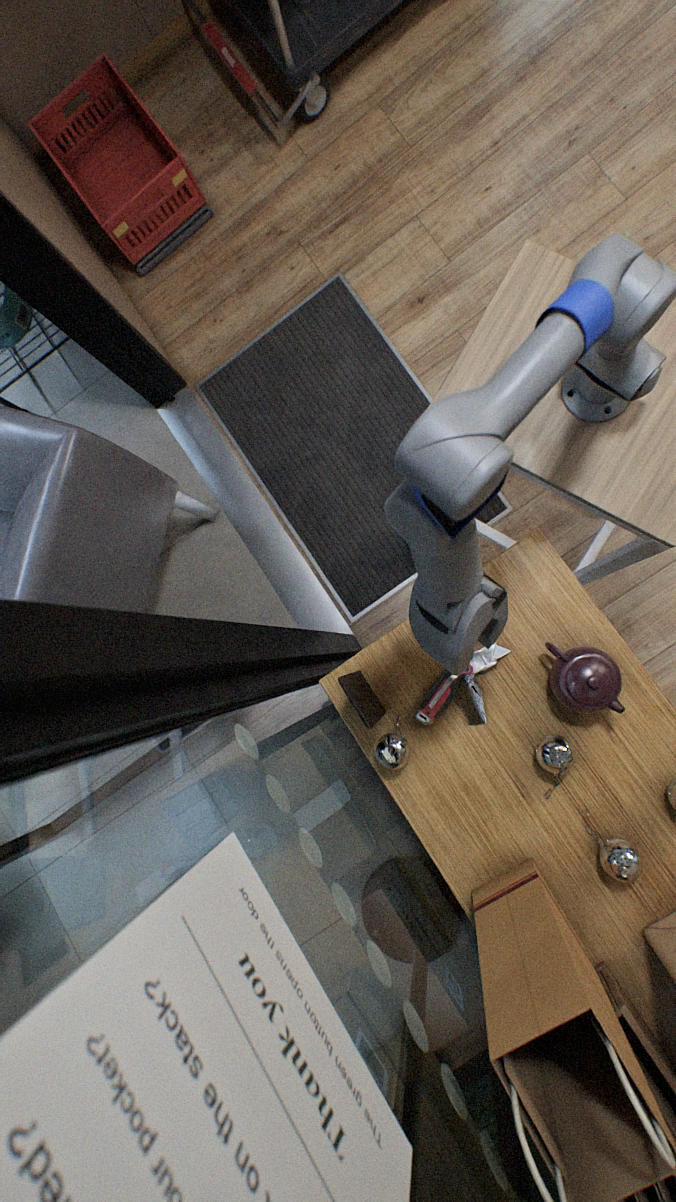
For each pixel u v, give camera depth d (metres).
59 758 0.420
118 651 0.464
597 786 0.834
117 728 0.463
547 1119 0.569
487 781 0.859
